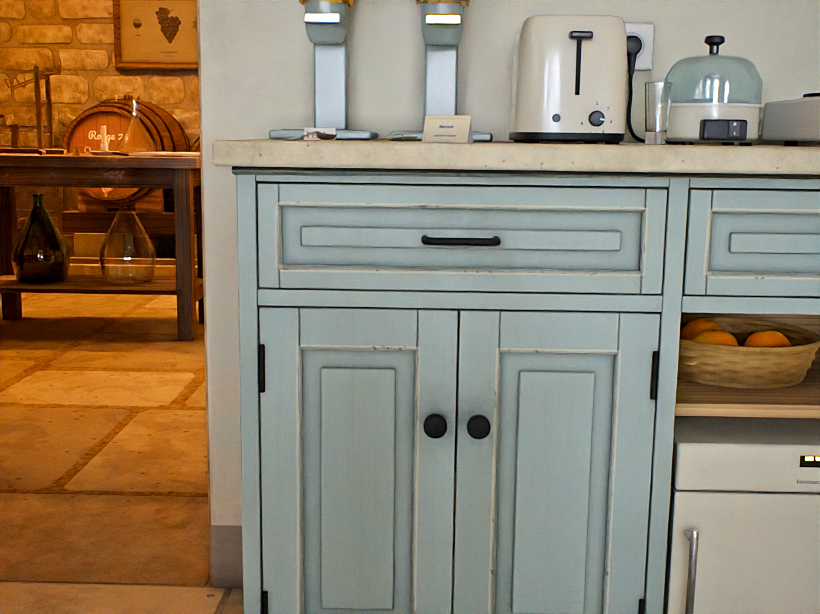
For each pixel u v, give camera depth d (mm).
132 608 1911
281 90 1840
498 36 1816
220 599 1954
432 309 1416
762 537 1468
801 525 1463
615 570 1472
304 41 1824
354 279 1405
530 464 1450
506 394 1440
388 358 1434
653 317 1406
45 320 4771
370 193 1384
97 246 6201
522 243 1395
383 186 1382
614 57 1469
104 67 6802
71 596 1957
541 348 1417
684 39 1810
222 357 1929
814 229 1390
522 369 1433
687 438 1471
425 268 1400
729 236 1394
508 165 1331
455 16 1625
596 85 1470
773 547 1470
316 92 1782
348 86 1836
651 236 1386
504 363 1432
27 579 2029
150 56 6732
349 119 1847
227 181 1871
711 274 1392
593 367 1430
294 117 1848
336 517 1470
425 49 1768
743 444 1448
